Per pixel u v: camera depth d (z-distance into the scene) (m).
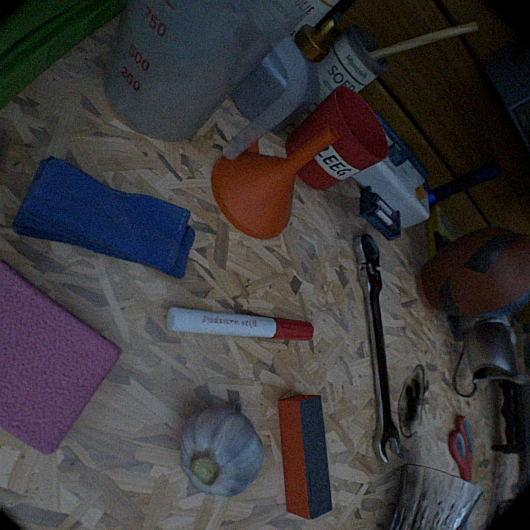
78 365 0.151
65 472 0.153
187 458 0.174
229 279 0.261
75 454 0.159
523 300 0.361
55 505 0.144
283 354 0.272
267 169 0.267
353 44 0.352
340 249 0.376
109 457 0.169
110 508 0.160
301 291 0.311
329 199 0.395
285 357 0.273
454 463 0.404
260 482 0.221
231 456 0.162
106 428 0.173
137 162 0.241
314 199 0.374
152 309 0.213
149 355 0.203
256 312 0.268
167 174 0.255
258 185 0.269
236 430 0.168
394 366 0.373
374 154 0.361
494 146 0.483
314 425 0.236
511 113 0.312
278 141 0.365
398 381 0.369
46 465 0.148
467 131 0.478
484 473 0.462
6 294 0.140
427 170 0.517
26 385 0.134
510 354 0.411
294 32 0.350
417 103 0.465
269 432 0.240
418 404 0.382
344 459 0.278
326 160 0.331
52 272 0.181
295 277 0.312
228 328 0.227
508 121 0.443
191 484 0.192
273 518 0.217
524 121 0.364
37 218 0.171
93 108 0.230
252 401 0.239
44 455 0.150
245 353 0.249
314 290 0.324
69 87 0.222
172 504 0.180
